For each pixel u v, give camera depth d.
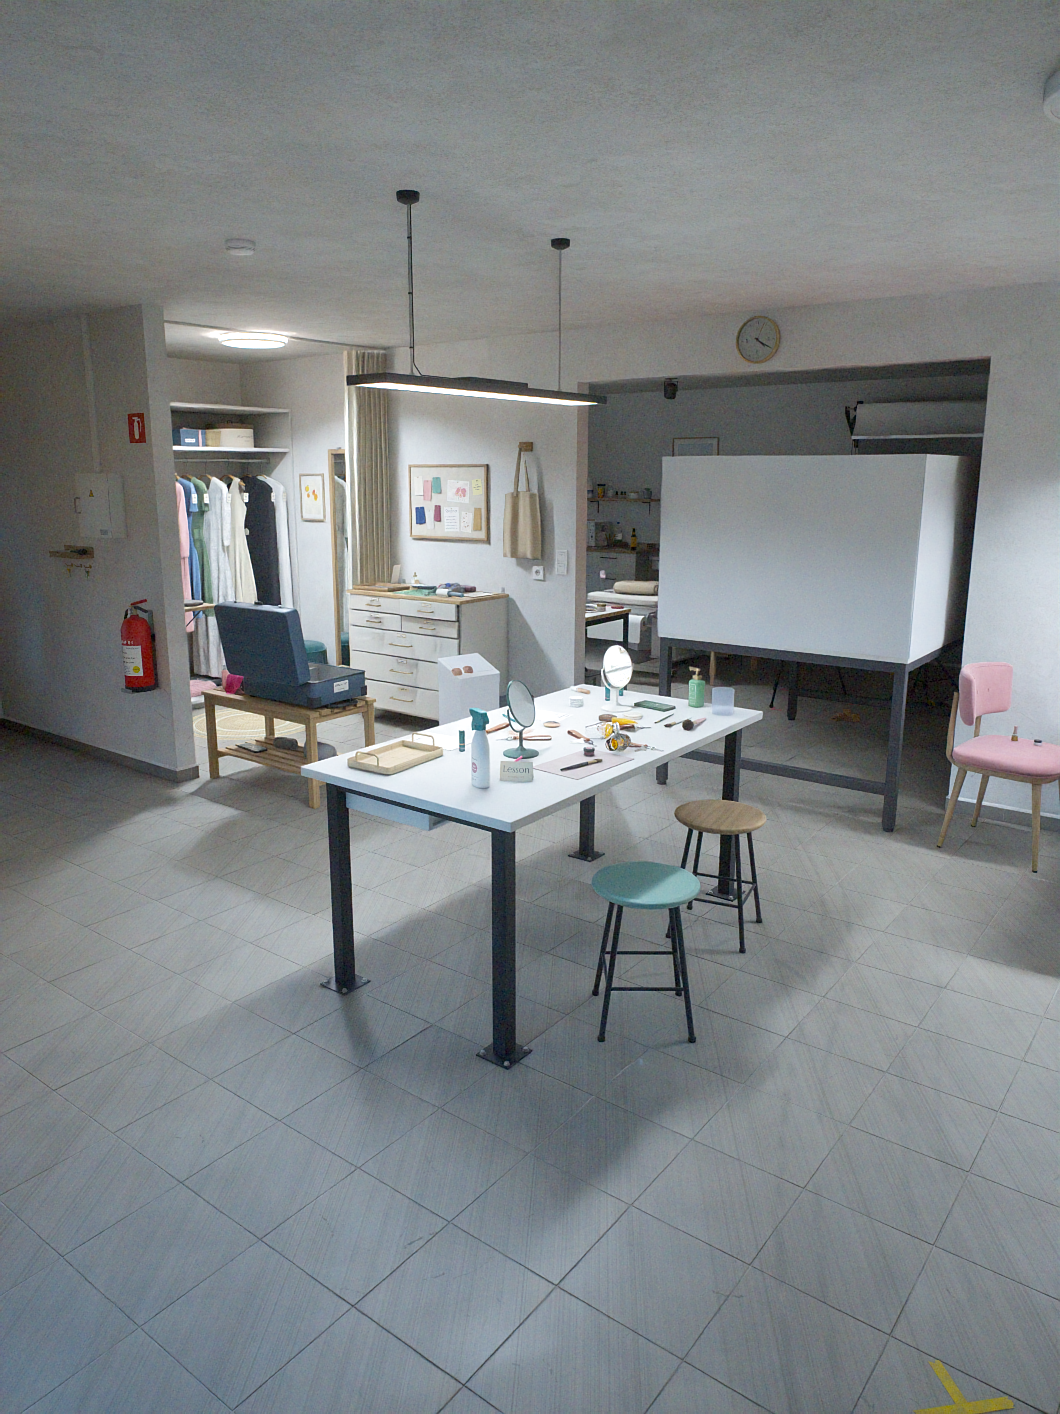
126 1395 1.839
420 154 2.647
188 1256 2.171
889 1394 1.841
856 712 7.121
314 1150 2.515
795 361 5.122
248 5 1.795
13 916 3.842
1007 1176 2.417
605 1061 2.898
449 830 4.774
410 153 2.638
